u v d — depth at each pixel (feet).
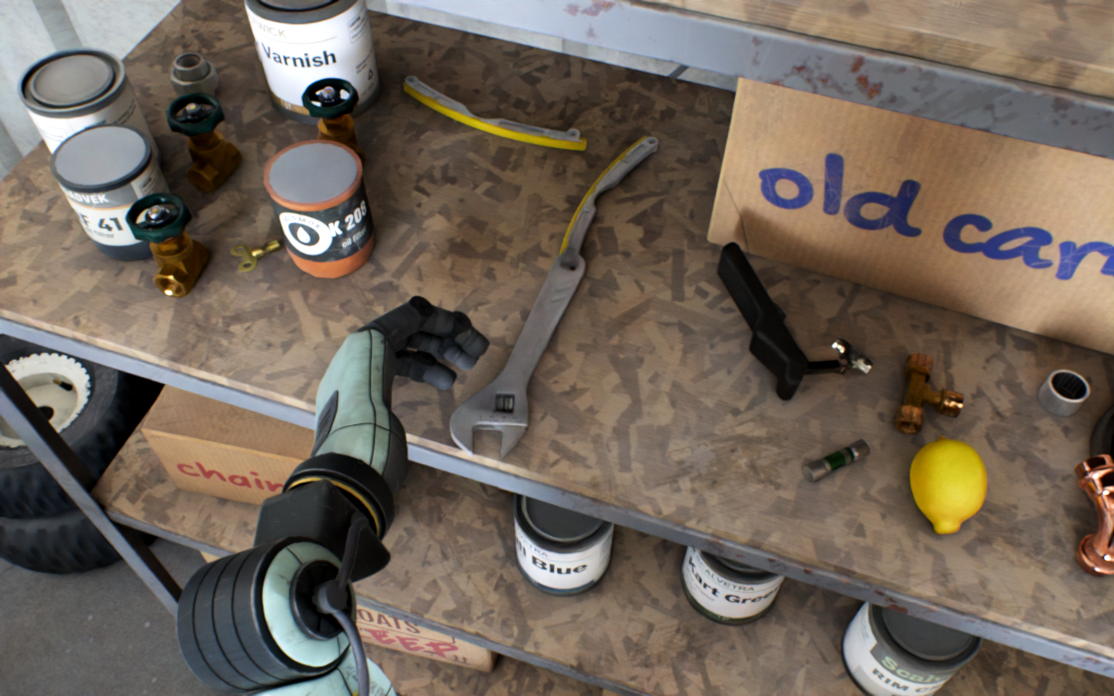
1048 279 2.465
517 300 2.678
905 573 2.219
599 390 2.504
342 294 2.678
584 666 3.399
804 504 2.319
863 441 2.377
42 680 4.955
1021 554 2.253
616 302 2.680
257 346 2.567
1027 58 1.132
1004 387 2.534
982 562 2.239
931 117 1.220
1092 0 1.191
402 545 3.659
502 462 2.373
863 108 2.281
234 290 2.680
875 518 2.301
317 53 2.879
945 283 2.601
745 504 2.316
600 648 3.439
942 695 3.363
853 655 3.319
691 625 3.495
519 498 3.348
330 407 1.974
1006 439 2.439
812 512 2.307
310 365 2.534
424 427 2.428
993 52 1.140
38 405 5.046
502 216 2.867
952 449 2.225
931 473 2.216
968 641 3.063
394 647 4.647
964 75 1.164
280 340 2.580
